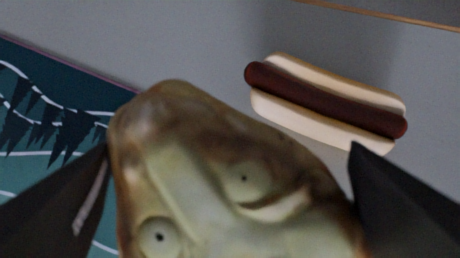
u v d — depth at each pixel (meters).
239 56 0.415
